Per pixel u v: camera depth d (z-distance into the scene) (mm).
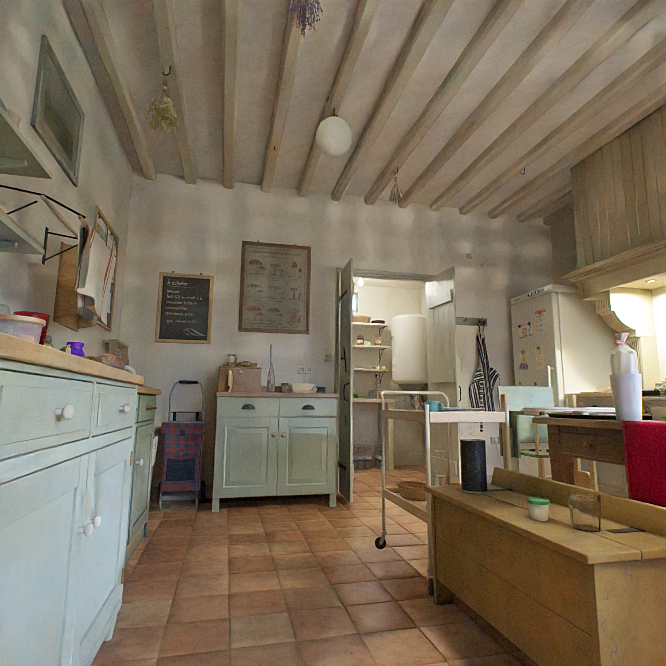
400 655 1456
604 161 3583
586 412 1900
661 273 3073
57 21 2269
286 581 2051
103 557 1347
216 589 1955
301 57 2710
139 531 2487
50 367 865
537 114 3112
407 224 4615
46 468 871
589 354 3956
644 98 3039
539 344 4085
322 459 3545
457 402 3942
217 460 3360
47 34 2159
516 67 2712
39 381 813
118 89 2894
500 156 3776
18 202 1944
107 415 1275
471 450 1780
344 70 2715
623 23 2395
